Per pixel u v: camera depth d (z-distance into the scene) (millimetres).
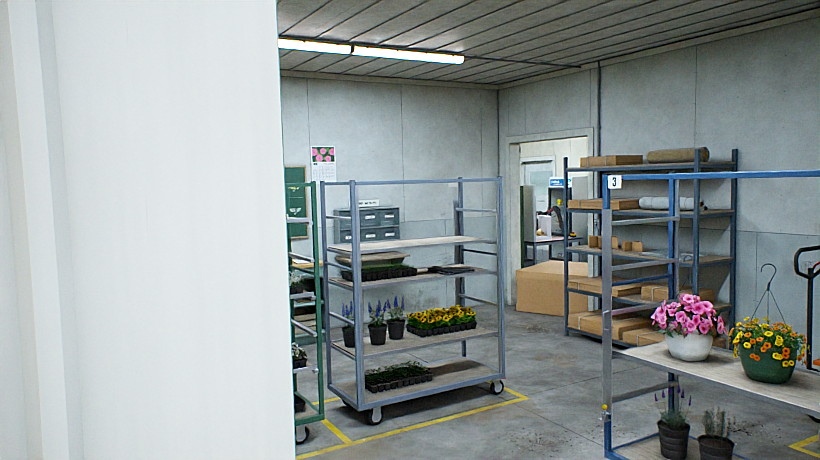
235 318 543
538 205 12699
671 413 3449
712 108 5736
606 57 6708
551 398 4908
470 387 5202
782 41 5177
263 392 560
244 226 543
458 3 4463
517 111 8094
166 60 504
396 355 6191
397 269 4785
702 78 5805
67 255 474
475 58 6308
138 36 493
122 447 504
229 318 541
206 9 517
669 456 3428
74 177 476
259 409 559
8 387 463
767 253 5384
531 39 5696
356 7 4500
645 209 5958
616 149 6720
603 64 6788
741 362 3043
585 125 7085
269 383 562
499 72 7462
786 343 2837
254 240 548
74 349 480
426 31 5282
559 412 4619
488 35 5494
